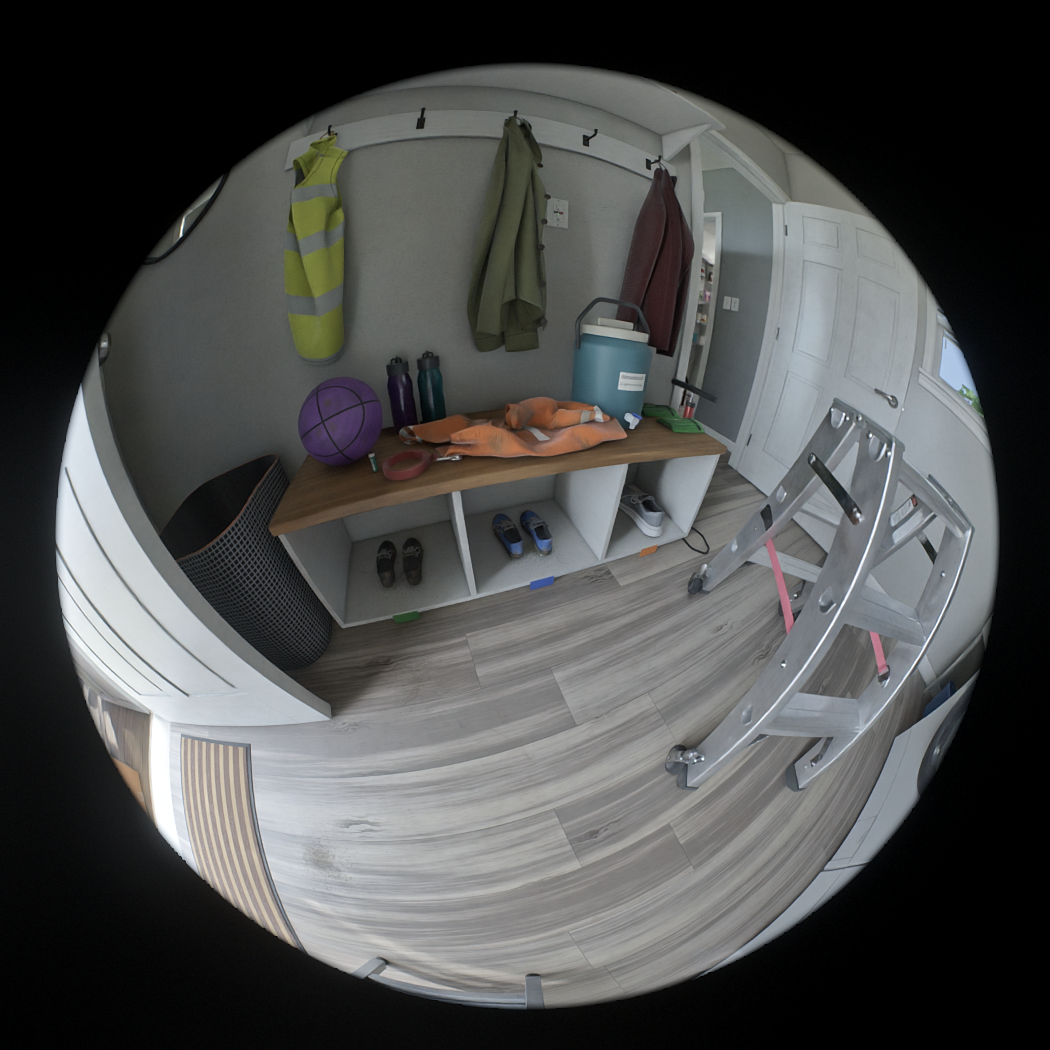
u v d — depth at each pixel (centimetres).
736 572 99.3
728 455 187.8
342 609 75.4
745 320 133.8
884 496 16.9
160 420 34.9
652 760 53.1
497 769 53.2
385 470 56.0
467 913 22.7
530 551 99.0
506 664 74.6
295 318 41.9
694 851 31.6
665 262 56.5
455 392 82.5
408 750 54.5
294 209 17.6
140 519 13.1
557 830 41.6
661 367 98.5
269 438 65.0
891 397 43.8
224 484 60.9
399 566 92.1
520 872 33.0
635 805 44.8
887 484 16.2
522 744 58.2
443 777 50.5
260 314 40.2
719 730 43.2
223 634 28.8
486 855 36.2
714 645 76.4
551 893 28.3
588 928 18.9
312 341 47.4
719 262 122.8
